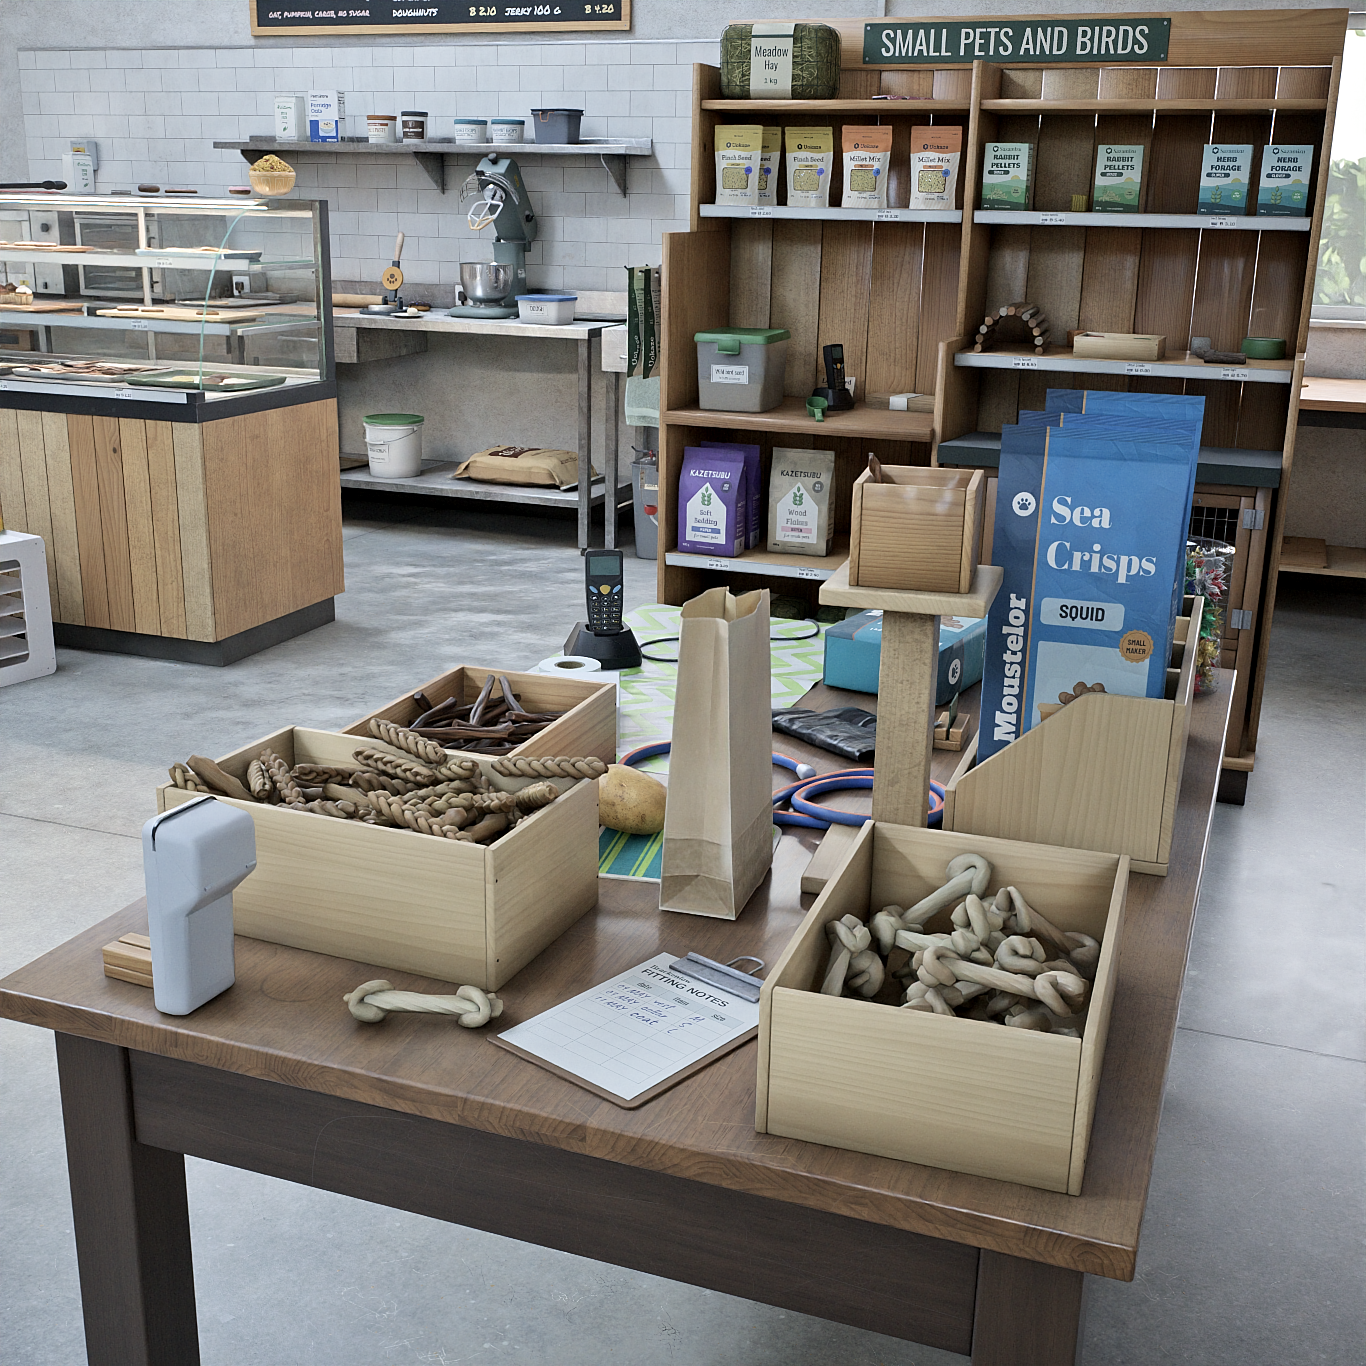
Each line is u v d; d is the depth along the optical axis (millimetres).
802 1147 1196
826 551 4321
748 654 1532
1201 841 1791
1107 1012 1286
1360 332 5872
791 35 4126
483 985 1421
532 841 1447
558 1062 1299
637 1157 1214
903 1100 1167
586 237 6806
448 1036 1343
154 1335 1520
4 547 4563
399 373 7297
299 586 5182
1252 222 3810
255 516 4915
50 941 3079
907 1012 1150
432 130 6924
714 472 4268
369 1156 1364
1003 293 4318
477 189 6923
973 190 4006
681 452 4364
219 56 7189
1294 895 3402
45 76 7532
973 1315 1197
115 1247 1492
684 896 1580
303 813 1454
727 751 1523
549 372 7037
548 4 6595
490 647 5141
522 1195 1317
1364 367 5898
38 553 4660
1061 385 4327
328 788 1557
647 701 2245
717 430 4617
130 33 7326
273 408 4937
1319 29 3893
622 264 6782
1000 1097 1142
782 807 1865
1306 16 3896
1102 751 1680
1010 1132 1147
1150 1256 2221
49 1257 2172
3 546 4560
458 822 1480
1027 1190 1149
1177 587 1832
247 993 1408
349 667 4893
